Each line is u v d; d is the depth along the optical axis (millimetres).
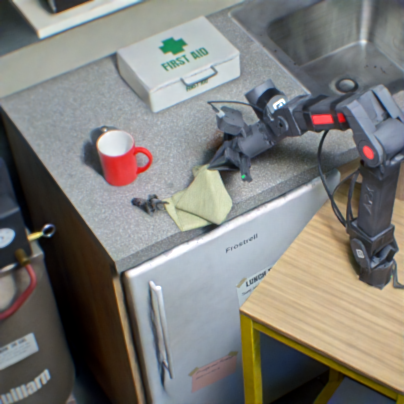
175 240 2148
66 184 2224
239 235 2265
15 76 2388
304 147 2293
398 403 1917
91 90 2423
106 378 2817
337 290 2032
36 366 2461
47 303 2415
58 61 2431
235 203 2184
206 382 2596
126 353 2408
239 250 2303
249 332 2045
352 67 2733
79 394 2946
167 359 2351
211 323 2433
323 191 2338
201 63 2371
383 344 1947
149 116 2363
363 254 1961
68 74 2462
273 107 1984
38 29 1883
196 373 2540
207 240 2213
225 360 2578
